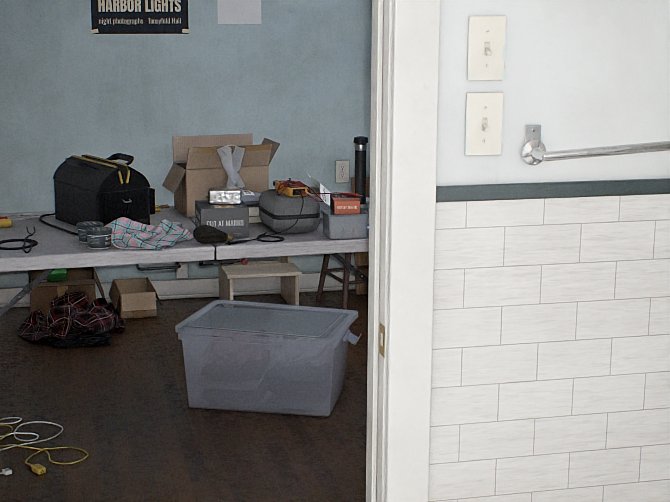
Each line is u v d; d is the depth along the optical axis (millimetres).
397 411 2294
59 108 5910
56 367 5118
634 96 2288
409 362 2278
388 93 2179
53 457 4162
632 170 2319
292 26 6084
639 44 2268
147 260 3915
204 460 4145
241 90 6093
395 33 2141
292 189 4150
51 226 4256
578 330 2358
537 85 2240
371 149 2307
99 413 4584
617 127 2294
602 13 2239
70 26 5842
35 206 5983
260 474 4031
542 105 2250
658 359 2412
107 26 5880
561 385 2375
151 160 6065
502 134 2238
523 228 2287
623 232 2336
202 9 5966
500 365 2336
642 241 2349
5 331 5631
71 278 6062
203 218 4062
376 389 2335
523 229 2287
